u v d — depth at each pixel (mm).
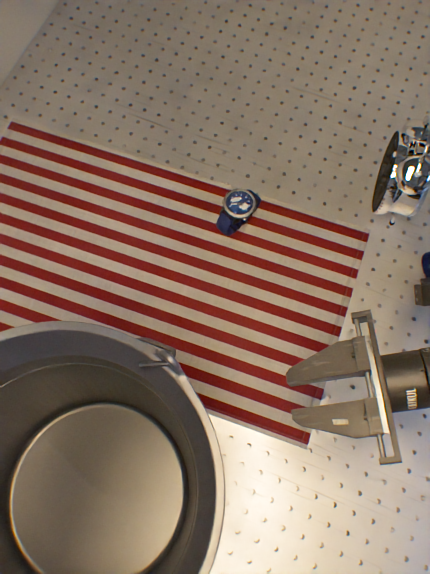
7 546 637
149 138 858
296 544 661
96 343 525
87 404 710
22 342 520
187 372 730
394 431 502
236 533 675
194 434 504
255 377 728
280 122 870
